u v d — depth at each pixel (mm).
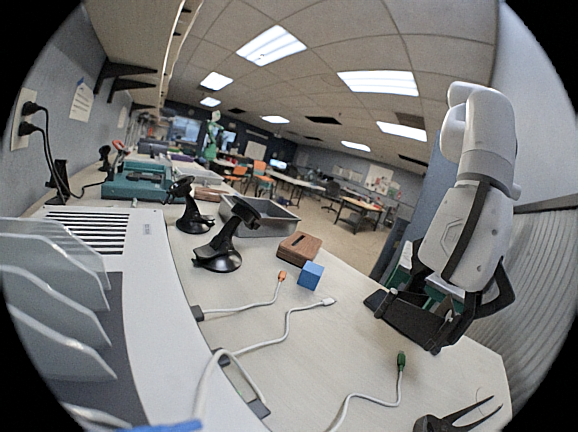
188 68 2625
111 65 255
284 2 884
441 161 1000
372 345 168
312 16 1045
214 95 4570
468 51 560
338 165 9355
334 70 2068
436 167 1033
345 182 9036
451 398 69
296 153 11573
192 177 285
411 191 6675
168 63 817
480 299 94
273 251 345
